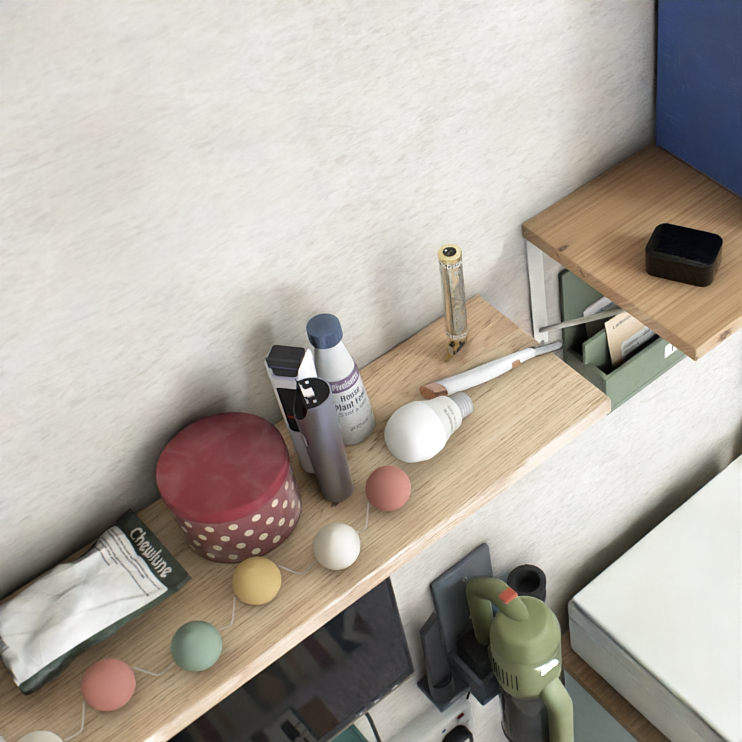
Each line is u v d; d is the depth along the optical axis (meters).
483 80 1.211
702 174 1.414
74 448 1.105
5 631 1.066
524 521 1.755
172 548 1.170
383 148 1.167
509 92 1.246
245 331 1.172
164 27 0.939
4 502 1.083
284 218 1.129
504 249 1.380
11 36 0.861
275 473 1.120
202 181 1.042
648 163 1.436
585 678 1.932
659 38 1.347
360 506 1.193
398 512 1.186
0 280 0.960
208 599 1.130
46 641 1.058
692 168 1.423
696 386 1.900
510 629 1.580
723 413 2.023
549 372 1.301
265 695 1.346
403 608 1.654
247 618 1.114
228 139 1.037
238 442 1.147
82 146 0.946
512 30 1.201
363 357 1.313
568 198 1.399
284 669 1.344
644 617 1.817
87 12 0.890
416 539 1.164
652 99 1.419
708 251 1.283
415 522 1.178
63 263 0.991
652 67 1.387
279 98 1.051
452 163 1.245
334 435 1.130
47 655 1.055
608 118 1.382
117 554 1.138
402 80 1.137
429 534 1.171
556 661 1.620
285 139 1.080
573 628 1.900
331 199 1.156
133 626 1.114
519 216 1.367
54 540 1.149
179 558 1.162
